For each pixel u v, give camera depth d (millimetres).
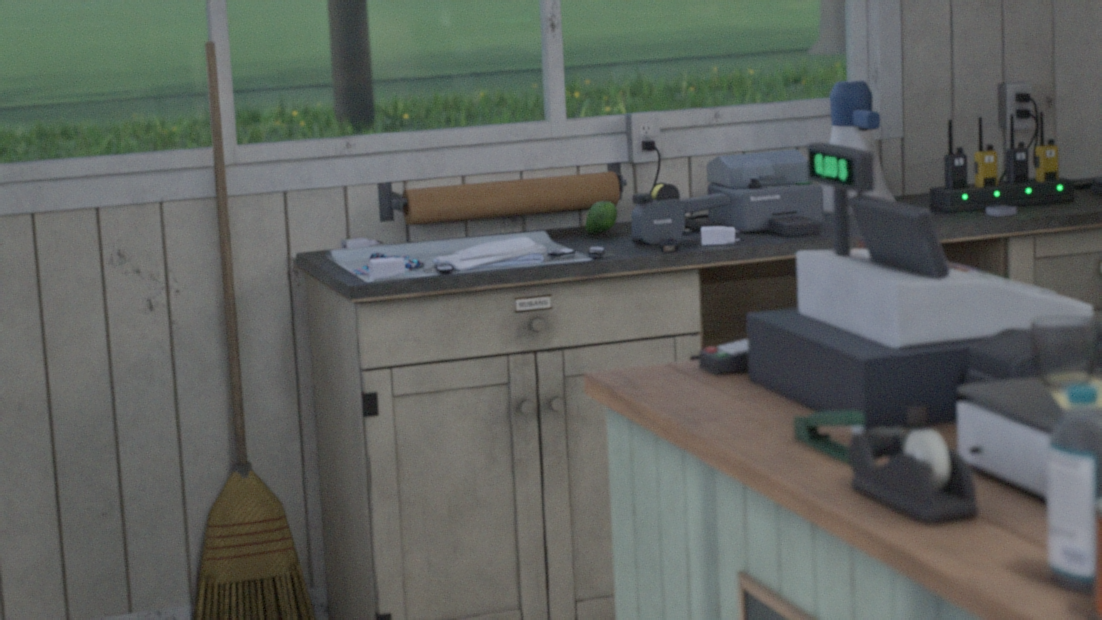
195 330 5319
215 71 5205
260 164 5325
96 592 5339
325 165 5347
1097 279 5434
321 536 5485
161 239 5264
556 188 5417
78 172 5234
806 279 3568
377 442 4946
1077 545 2489
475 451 5025
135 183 5220
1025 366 3122
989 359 3189
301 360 5406
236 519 5334
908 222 3311
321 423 5354
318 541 5484
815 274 3535
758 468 3101
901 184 5812
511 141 5537
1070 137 5938
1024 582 2546
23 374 5215
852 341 3365
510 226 5514
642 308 5087
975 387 3032
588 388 3745
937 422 3291
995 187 5480
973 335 3327
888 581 2822
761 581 3208
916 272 3367
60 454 5267
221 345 5343
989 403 2968
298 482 5448
